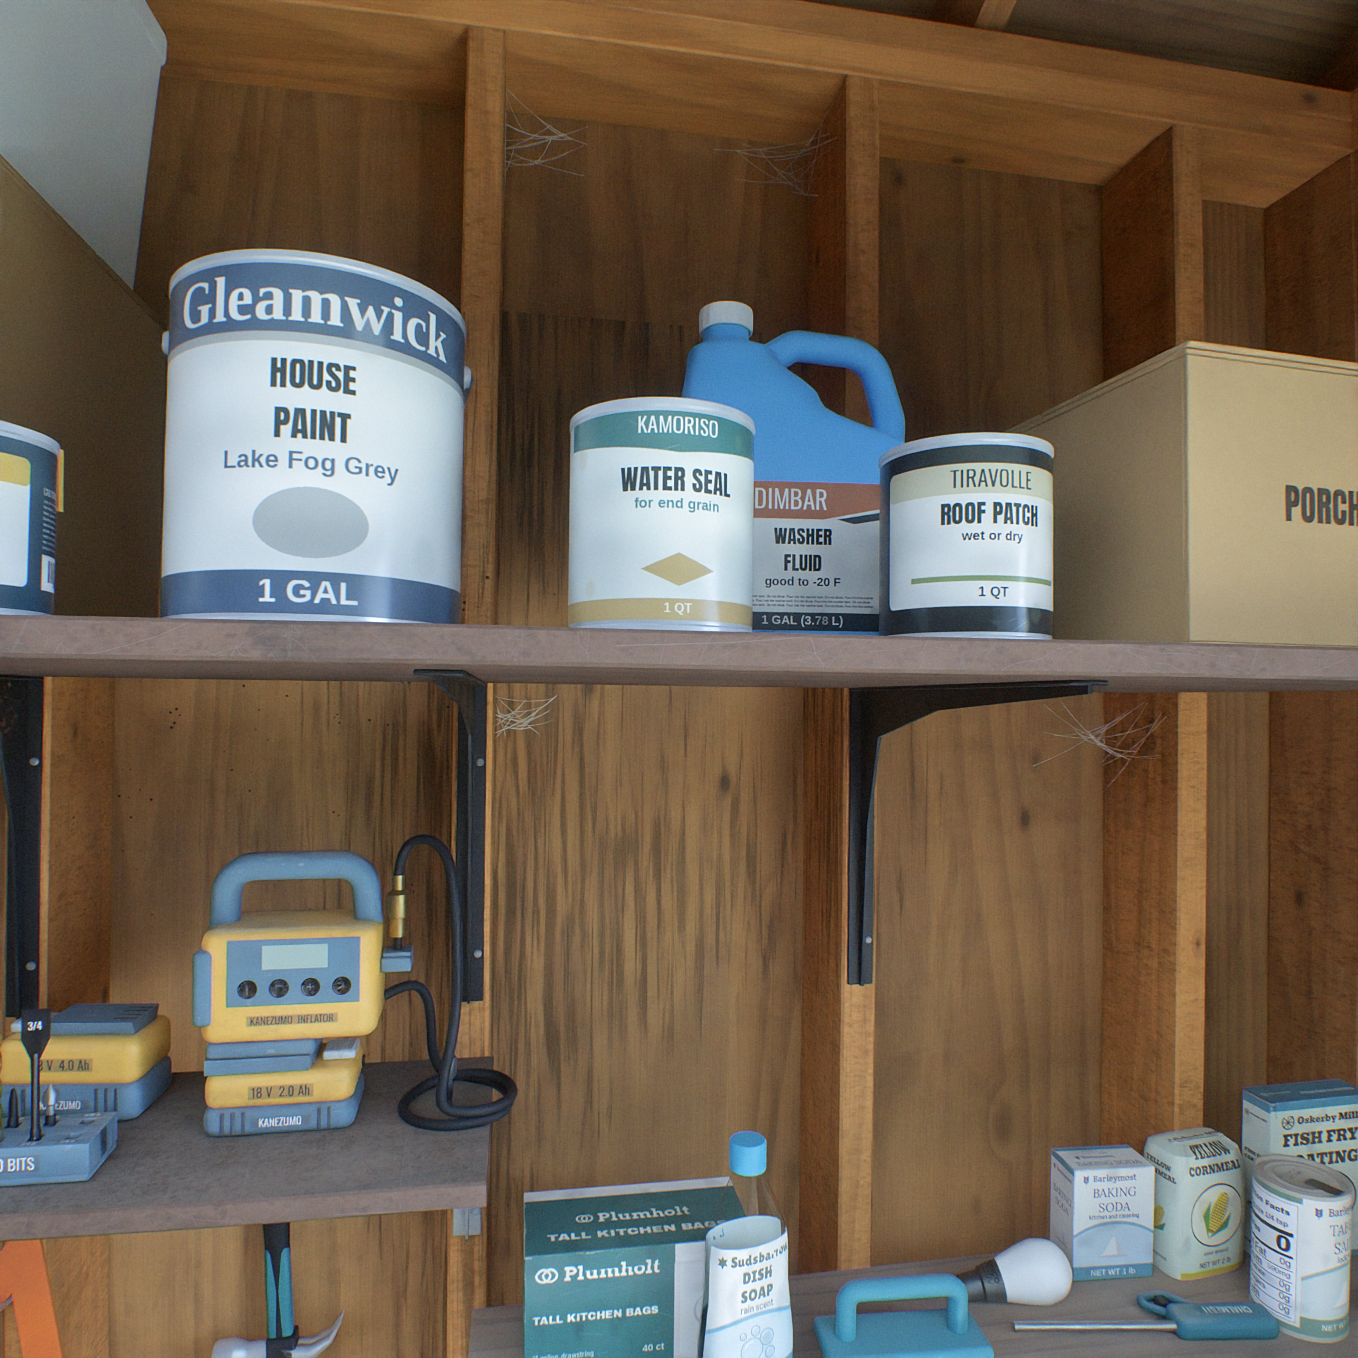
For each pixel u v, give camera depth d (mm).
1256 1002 1202
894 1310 887
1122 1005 1120
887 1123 1110
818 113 1045
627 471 476
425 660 424
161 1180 651
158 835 974
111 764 960
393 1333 1006
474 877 890
